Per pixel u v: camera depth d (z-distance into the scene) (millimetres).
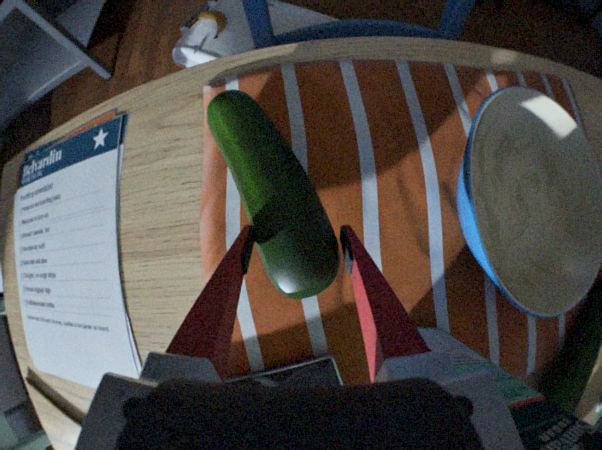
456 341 139
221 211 187
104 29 1110
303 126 189
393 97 187
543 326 166
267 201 138
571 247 132
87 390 187
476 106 183
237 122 148
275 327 180
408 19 993
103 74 1000
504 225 169
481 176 172
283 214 133
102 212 195
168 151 197
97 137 201
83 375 186
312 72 191
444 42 192
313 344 178
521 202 169
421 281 178
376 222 182
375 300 94
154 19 1078
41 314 194
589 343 127
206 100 195
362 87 188
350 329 178
